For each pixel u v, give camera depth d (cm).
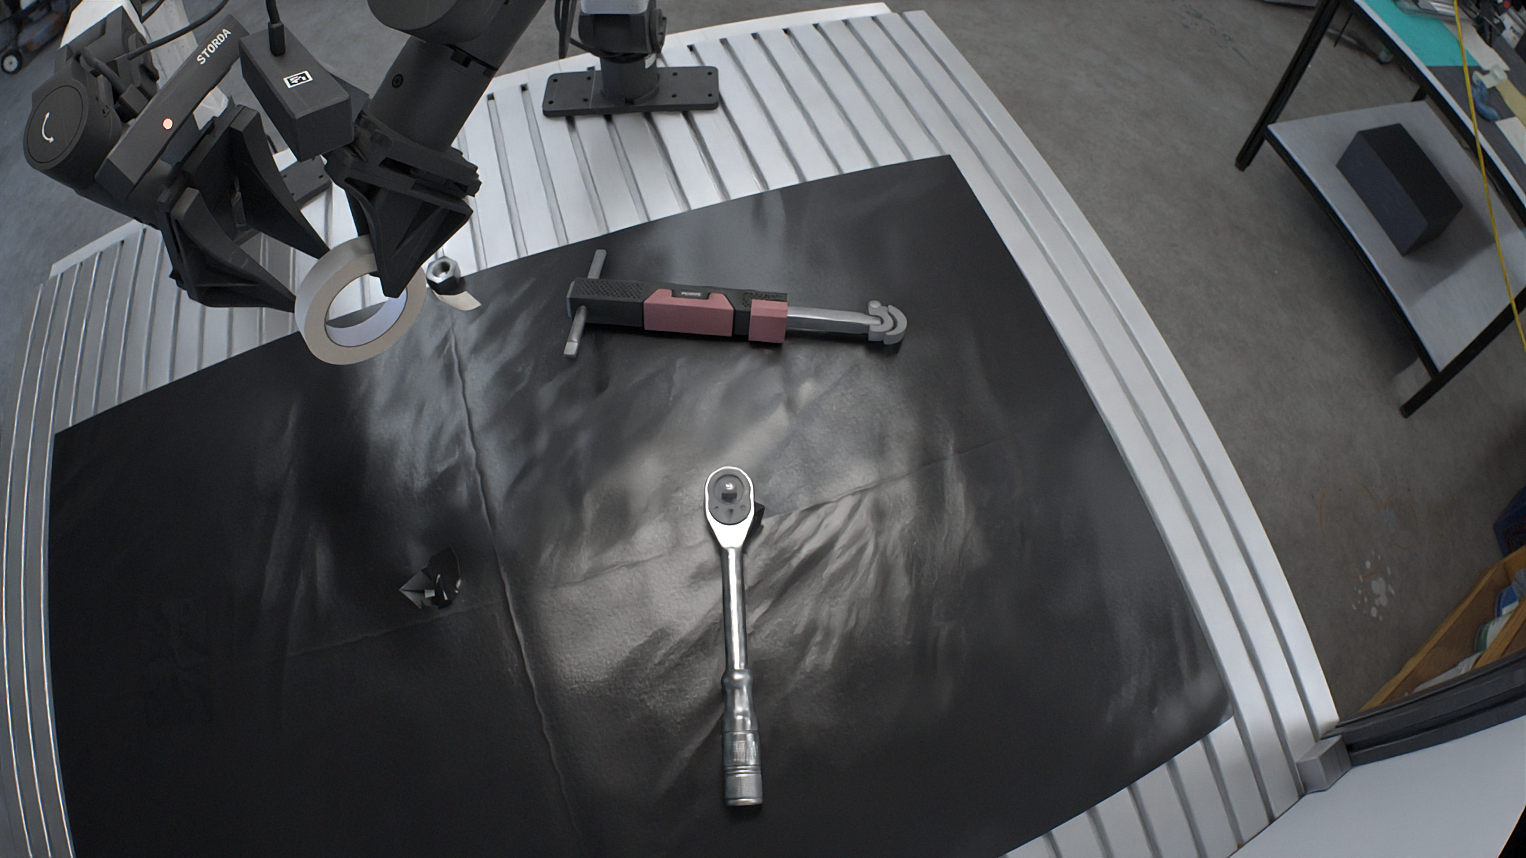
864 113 85.1
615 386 68.0
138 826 46.3
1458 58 134.9
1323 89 247.8
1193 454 67.5
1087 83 227.7
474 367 68.5
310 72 31.6
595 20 71.9
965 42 233.3
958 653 57.9
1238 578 60.4
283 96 29.9
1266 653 57.0
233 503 61.5
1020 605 59.6
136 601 56.3
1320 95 244.9
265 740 52.0
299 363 68.5
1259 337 182.8
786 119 84.1
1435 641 131.7
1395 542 154.4
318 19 242.3
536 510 62.6
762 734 54.9
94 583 56.5
